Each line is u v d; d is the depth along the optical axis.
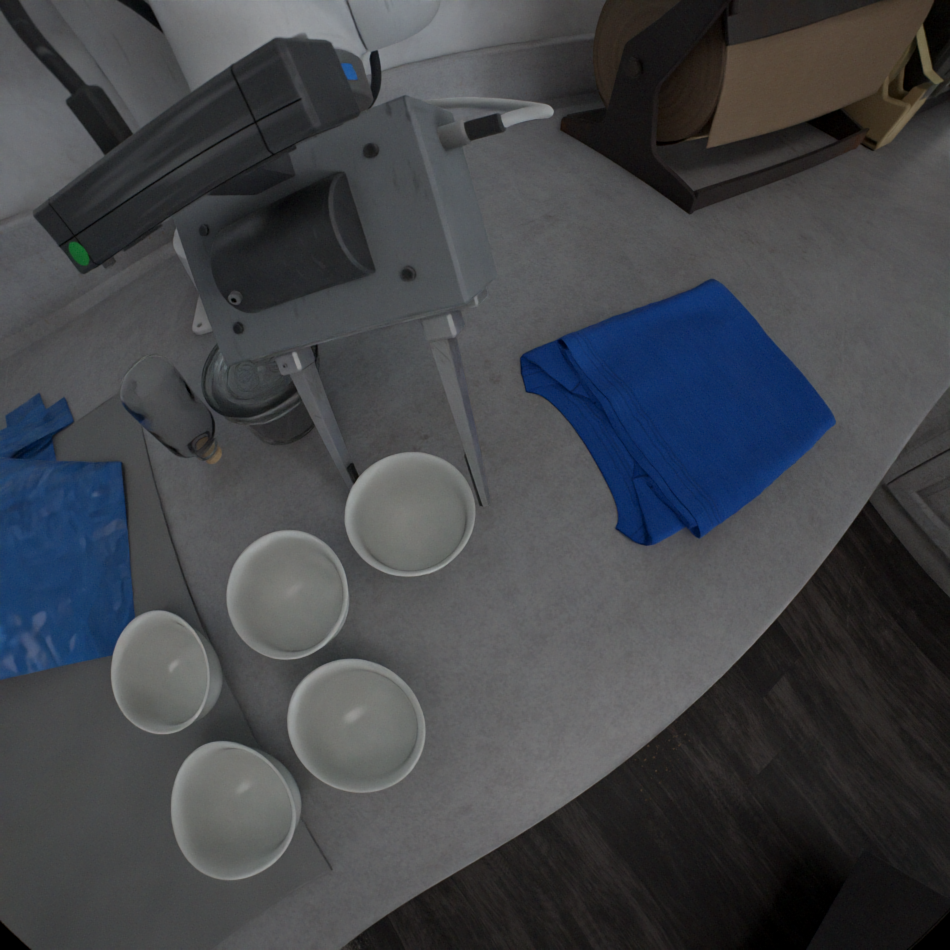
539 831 0.919
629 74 0.382
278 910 0.200
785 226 0.461
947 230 0.485
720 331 0.366
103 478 0.297
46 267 0.353
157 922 0.195
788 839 0.876
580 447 0.330
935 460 0.988
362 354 0.364
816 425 0.323
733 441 0.322
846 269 0.435
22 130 0.294
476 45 0.451
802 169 0.522
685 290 0.399
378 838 0.221
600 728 0.252
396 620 0.281
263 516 0.308
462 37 0.434
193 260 0.196
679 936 0.801
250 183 0.155
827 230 0.467
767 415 0.333
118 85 0.211
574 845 0.899
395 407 0.344
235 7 0.126
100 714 0.239
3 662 0.230
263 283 0.176
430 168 0.156
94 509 0.287
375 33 0.154
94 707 0.241
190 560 0.293
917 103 0.527
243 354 0.218
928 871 0.846
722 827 0.897
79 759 0.227
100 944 0.191
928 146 0.590
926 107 0.620
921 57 0.502
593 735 0.250
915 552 1.173
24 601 0.247
